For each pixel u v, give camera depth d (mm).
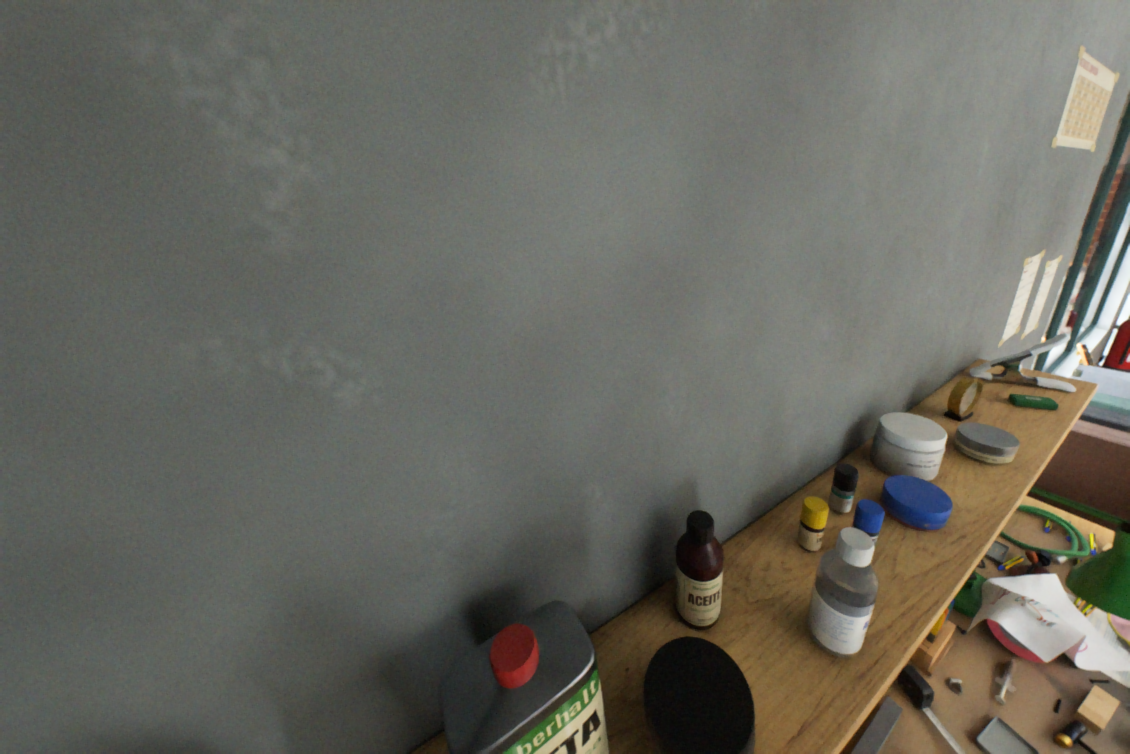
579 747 242
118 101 137
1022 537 1136
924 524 438
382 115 180
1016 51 525
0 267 133
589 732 245
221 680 211
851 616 307
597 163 244
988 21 459
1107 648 839
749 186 320
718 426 391
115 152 140
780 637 353
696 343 339
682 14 245
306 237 178
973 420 637
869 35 347
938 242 558
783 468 492
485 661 232
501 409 258
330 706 252
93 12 128
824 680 316
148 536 177
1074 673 805
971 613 938
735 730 241
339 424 208
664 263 295
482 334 237
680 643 295
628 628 377
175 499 179
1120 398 1405
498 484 273
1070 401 657
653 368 320
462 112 197
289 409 194
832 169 373
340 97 170
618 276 277
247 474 192
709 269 322
